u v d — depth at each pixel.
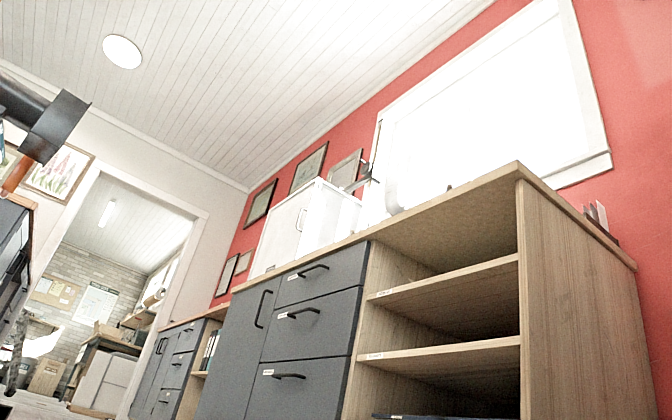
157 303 6.441
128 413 3.374
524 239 0.793
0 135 2.244
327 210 1.843
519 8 2.198
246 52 3.213
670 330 0.991
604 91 1.497
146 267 8.288
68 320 7.489
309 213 1.767
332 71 3.235
